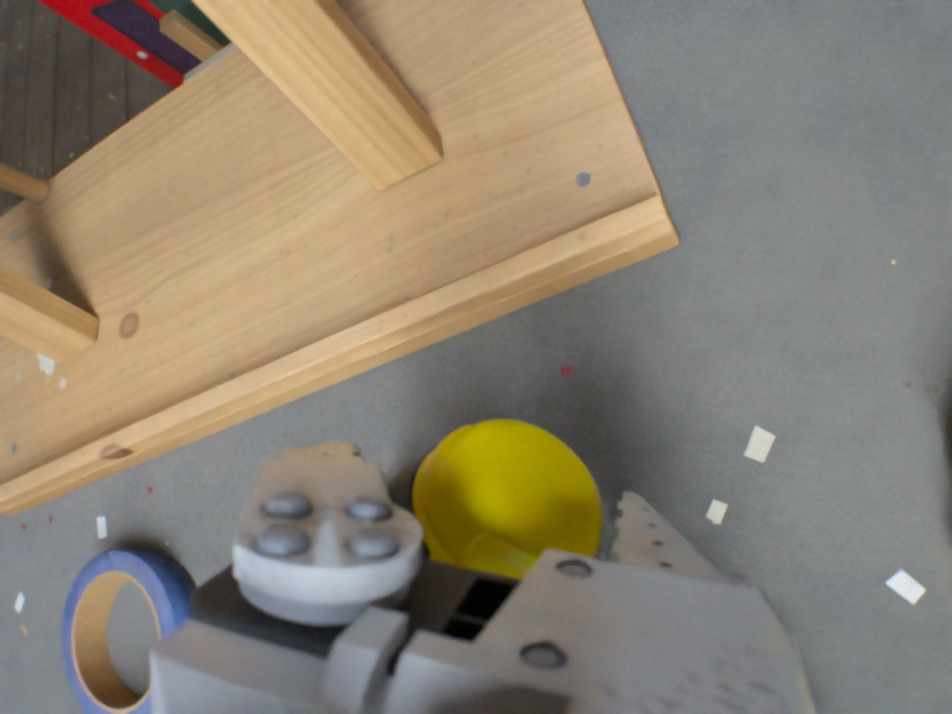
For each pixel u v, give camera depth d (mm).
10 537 474
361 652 65
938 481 249
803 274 285
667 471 294
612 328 316
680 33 330
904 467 255
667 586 83
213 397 365
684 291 305
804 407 275
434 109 360
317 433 374
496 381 335
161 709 65
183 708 63
